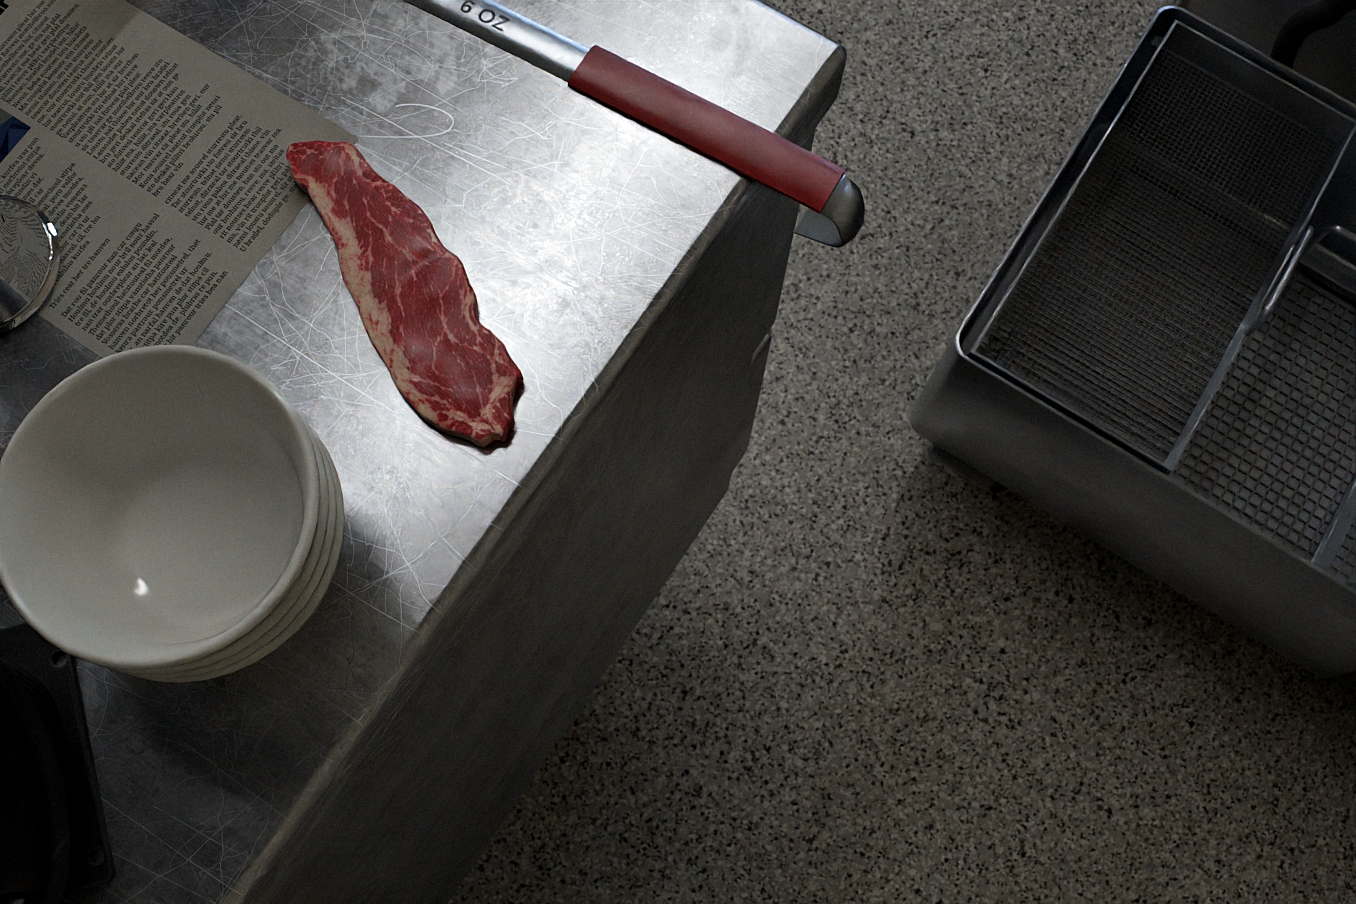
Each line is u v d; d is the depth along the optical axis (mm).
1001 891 1301
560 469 511
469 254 519
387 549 485
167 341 508
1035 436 1156
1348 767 1336
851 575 1393
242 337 509
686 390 670
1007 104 1556
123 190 526
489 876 1304
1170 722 1350
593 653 934
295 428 405
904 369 1459
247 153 531
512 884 1302
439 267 506
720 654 1369
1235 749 1342
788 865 1308
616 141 533
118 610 425
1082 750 1342
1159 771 1335
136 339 508
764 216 595
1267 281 1161
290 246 520
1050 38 1583
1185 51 1237
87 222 522
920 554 1400
